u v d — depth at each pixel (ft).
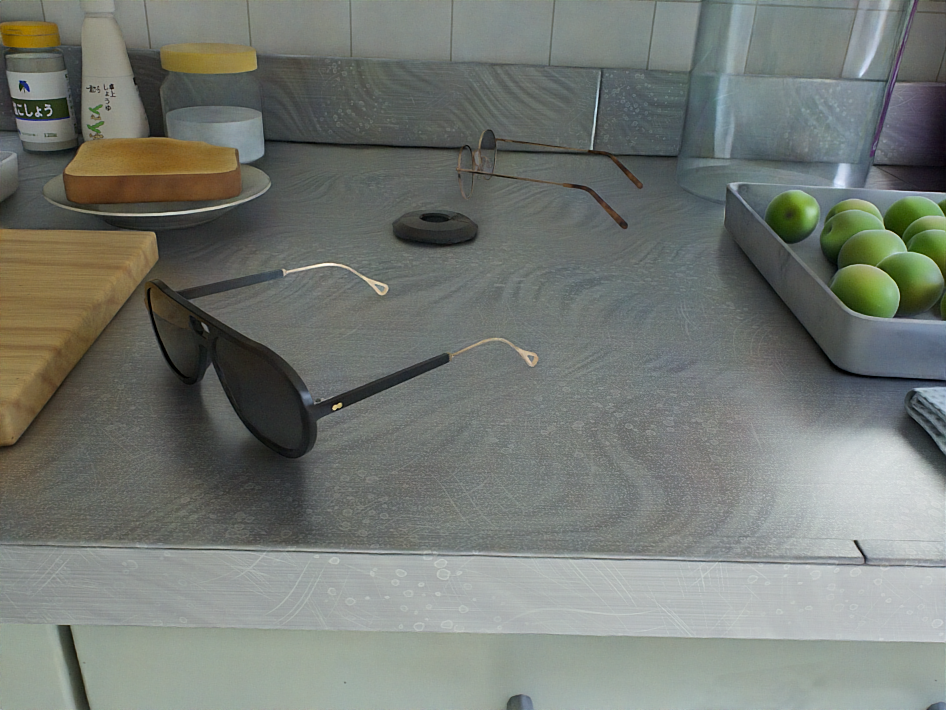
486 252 1.850
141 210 1.959
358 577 0.943
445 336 1.444
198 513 0.975
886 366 1.347
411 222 1.930
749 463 1.121
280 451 1.085
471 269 1.749
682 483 1.072
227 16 2.618
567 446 1.140
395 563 0.934
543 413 1.219
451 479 1.059
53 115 2.435
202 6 2.604
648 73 2.675
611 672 1.100
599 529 0.979
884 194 2.054
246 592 0.950
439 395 1.254
